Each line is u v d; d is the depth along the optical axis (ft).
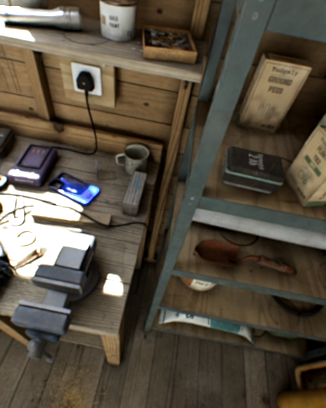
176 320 4.168
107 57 1.702
